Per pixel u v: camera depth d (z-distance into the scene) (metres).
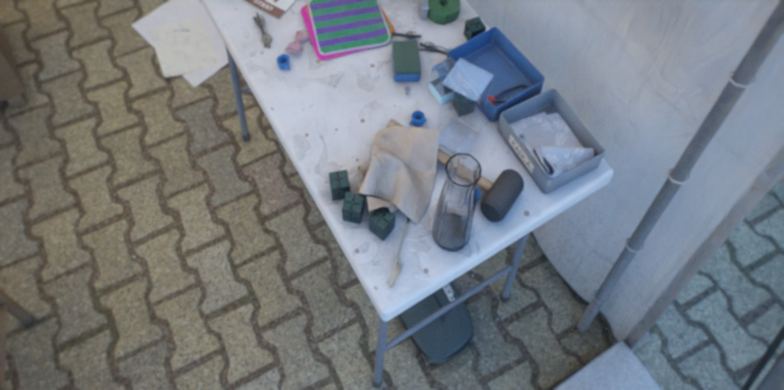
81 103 2.373
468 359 1.915
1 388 1.667
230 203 2.173
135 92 2.411
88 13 2.618
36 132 2.297
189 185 2.205
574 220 1.837
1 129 2.298
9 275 2.007
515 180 1.281
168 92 2.417
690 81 1.292
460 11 1.617
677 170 1.334
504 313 1.996
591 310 1.858
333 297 2.003
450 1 1.593
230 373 1.868
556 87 1.721
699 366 1.933
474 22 1.541
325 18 1.572
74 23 2.585
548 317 1.998
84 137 2.293
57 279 2.007
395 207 1.275
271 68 1.491
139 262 2.046
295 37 1.547
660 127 1.403
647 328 1.750
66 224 2.107
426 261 1.241
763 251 2.150
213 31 2.592
